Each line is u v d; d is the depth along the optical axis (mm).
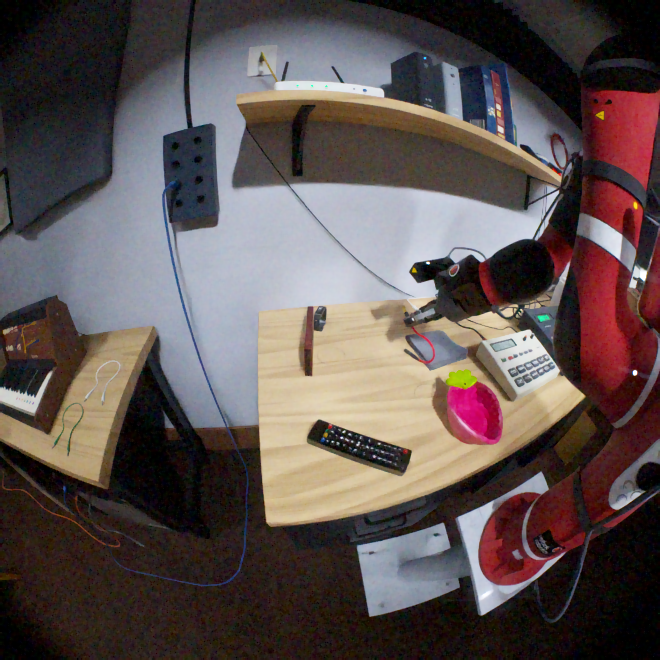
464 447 387
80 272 559
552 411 409
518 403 451
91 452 325
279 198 603
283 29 290
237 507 908
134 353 588
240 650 260
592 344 160
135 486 436
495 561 199
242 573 636
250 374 912
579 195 212
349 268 749
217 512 872
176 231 592
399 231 706
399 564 667
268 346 626
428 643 258
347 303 793
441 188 641
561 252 303
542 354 522
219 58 324
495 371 511
